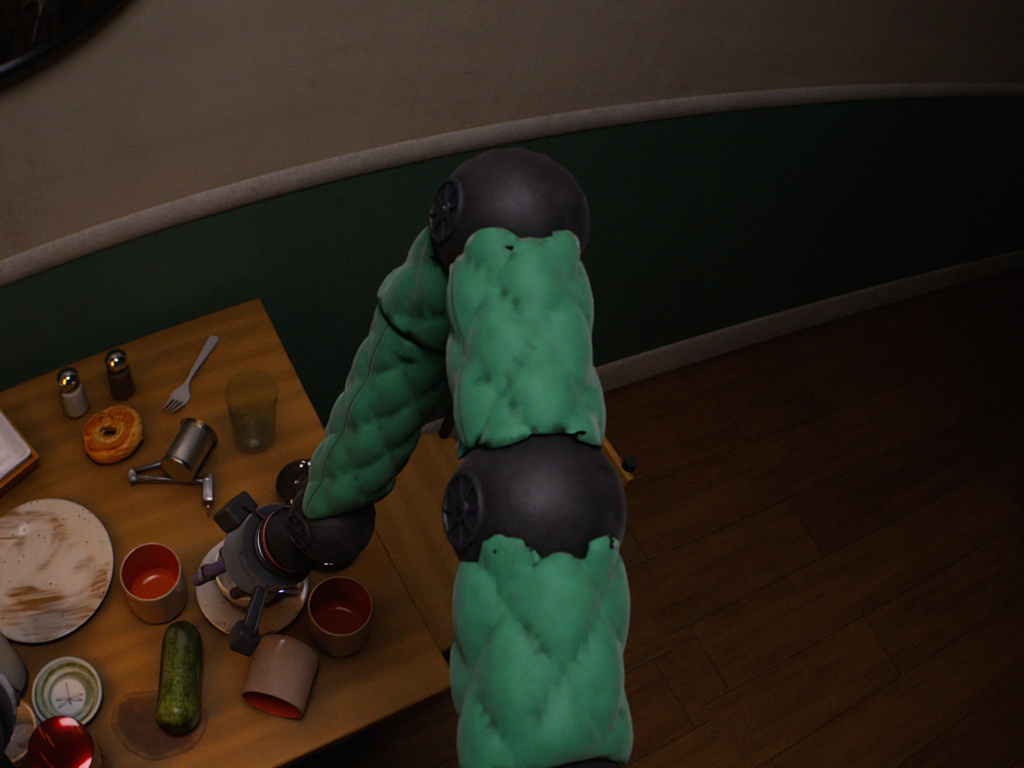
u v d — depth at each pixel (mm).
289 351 1610
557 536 514
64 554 1146
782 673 2217
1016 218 2791
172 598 1109
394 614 1244
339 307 1579
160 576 1178
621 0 1236
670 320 2277
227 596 1138
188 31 921
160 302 1314
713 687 2156
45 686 1065
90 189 1046
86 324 1256
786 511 2421
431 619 1562
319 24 1021
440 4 1090
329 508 773
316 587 1146
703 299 2264
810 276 2446
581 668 516
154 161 1073
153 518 1209
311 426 1330
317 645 1177
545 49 1265
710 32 1390
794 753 2137
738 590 2282
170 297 1318
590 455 530
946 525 2553
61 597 1122
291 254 1392
